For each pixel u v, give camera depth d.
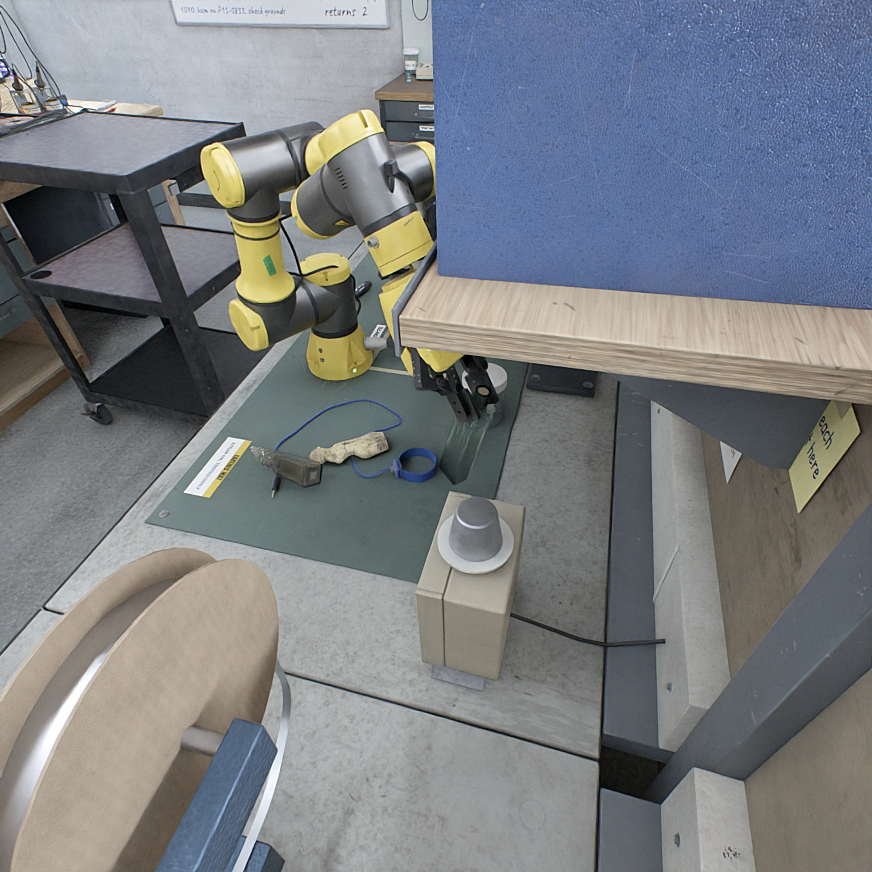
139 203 1.527
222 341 2.480
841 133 0.267
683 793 0.472
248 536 0.785
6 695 0.251
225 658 0.358
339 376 1.044
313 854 0.518
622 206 0.310
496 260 0.349
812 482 0.409
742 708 0.417
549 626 0.652
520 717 0.598
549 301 0.337
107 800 0.274
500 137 0.302
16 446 2.296
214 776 0.297
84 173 1.514
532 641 0.661
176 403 2.158
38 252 2.904
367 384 1.040
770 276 0.317
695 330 0.308
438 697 0.616
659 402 0.411
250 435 0.943
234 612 0.359
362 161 0.511
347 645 0.664
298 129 0.754
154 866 0.322
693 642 0.535
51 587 1.793
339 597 0.712
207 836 0.278
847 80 0.254
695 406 0.406
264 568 0.748
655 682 0.617
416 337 0.337
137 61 3.657
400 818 0.535
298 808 0.544
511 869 0.505
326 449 0.876
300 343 1.151
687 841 0.446
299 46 3.336
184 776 0.335
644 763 1.371
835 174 0.278
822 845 0.333
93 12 3.535
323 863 0.512
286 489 0.849
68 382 2.615
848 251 0.300
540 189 0.314
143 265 1.975
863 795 0.303
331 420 0.966
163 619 0.290
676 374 0.307
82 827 0.261
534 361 0.325
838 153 0.272
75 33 3.650
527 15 0.265
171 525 0.804
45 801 0.237
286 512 0.815
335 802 0.547
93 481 2.135
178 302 1.731
